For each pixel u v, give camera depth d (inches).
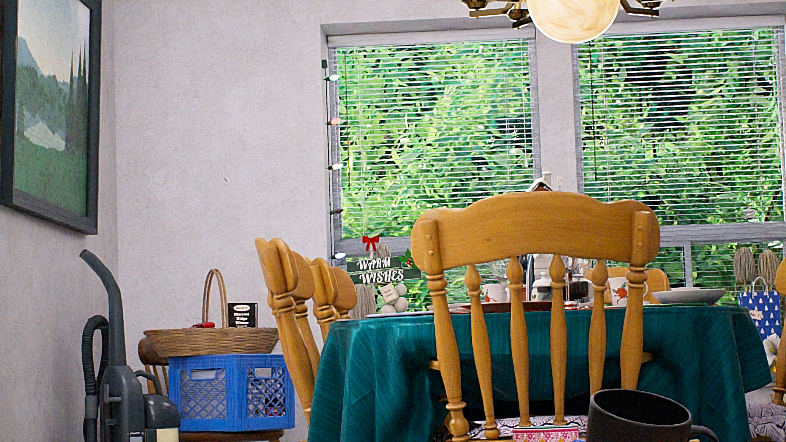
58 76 243.66
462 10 282.38
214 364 255.22
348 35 292.61
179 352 256.46
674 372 168.67
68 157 248.99
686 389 167.41
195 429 256.42
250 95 283.41
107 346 246.70
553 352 161.11
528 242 158.57
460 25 288.60
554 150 287.43
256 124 282.91
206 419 255.34
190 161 283.07
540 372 168.10
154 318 281.12
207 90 283.96
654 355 169.13
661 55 289.96
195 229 282.00
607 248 160.14
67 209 246.56
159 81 284.62
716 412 168.95
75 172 252.94
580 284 187.41
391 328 170.30
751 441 185.17
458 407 164.36
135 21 285.80
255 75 283.66
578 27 210.74
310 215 280.97
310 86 282.89
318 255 280.30
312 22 283.83
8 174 217.12
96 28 262.41
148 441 238.55
